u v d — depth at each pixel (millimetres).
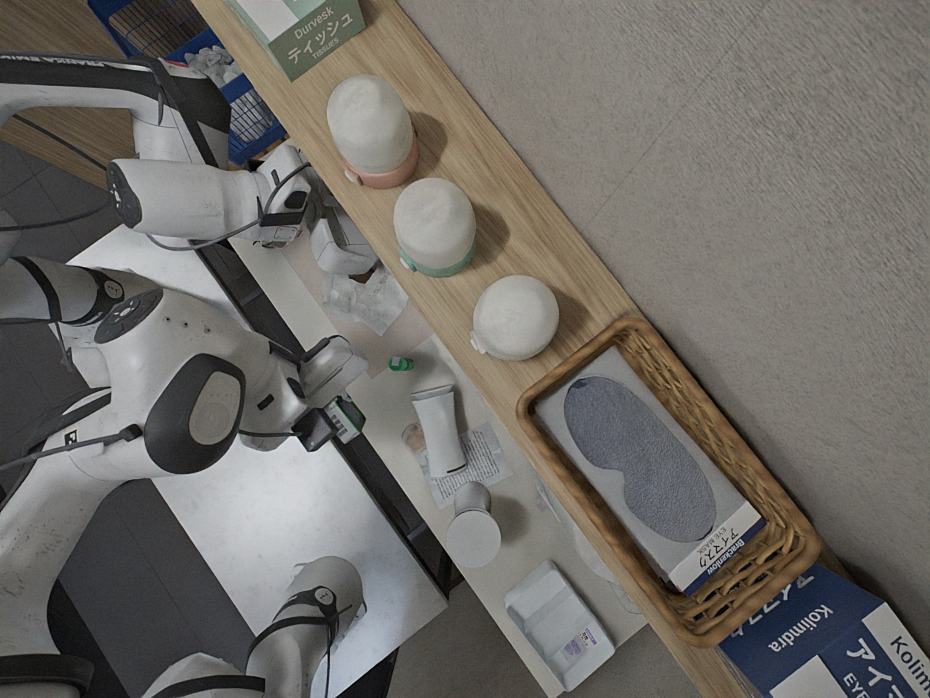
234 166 1278
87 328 772
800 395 280
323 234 509
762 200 208
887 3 126
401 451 800
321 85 426
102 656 1553
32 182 1747
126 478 348
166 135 424
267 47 382
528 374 396
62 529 326
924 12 120
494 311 312
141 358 326
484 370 397
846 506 317
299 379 517
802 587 325
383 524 820
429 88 425
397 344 820
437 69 427
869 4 129
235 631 1568
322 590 713
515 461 797
